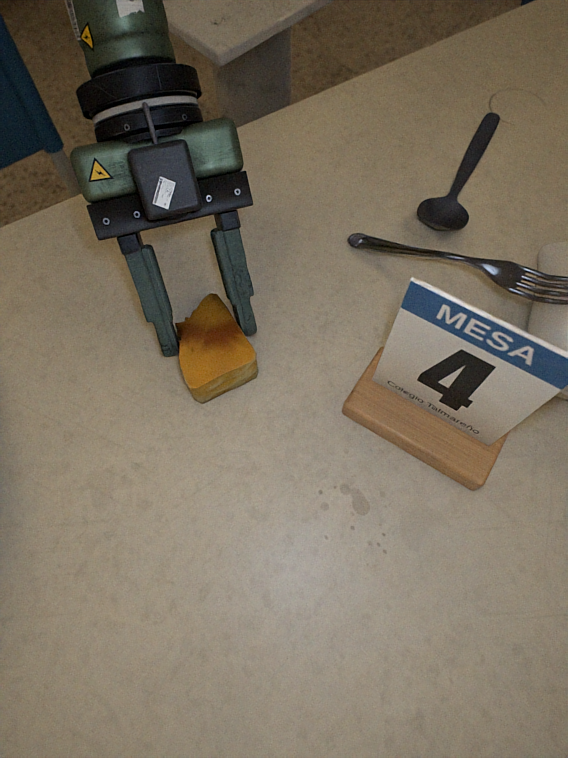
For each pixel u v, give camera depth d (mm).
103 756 248
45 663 265
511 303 366
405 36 1582
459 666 264
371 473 310
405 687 260
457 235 395
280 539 293
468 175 421
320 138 445
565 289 300
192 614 275
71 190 634
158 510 301
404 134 447
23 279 378
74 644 269
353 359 346
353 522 297
